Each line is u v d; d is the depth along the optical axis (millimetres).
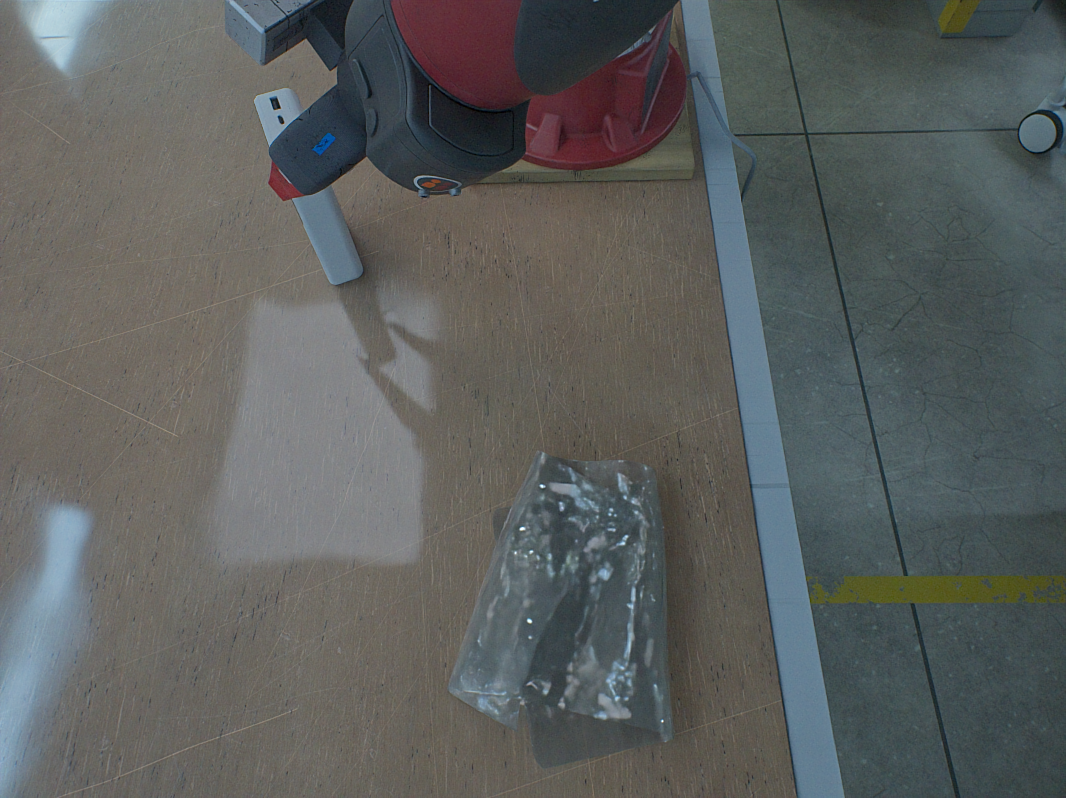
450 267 611
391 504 521
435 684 468
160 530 515
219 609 491
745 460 533
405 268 611
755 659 473
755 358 573
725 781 443
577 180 646
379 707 463
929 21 1998
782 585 496
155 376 569
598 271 607
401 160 321
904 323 1585
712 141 672
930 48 1953
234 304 597
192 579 500
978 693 1262
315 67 716
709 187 649
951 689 1265
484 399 557
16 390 565
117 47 730
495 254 616
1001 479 1428
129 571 503
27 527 517
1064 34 1967
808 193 1745
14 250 623
